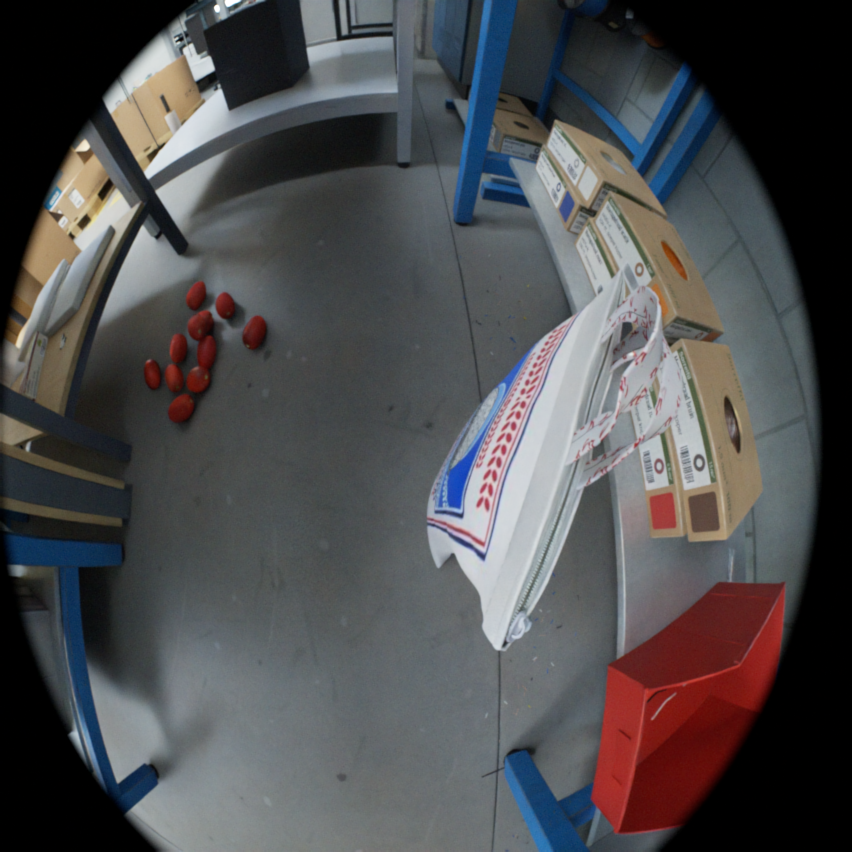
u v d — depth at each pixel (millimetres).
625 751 151
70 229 727
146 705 318
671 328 229
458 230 627
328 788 330
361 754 357
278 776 327
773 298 168
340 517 460
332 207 643
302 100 472
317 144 754
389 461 485
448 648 413
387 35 1003
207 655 380
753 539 259
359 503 466
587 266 349
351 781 339
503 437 199
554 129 327
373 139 757
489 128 385
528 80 731
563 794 318
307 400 506
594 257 326
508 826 303
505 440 195
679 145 258
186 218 671
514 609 112
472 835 301
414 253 600
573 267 357
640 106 346
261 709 365
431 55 1183
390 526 459
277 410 500
